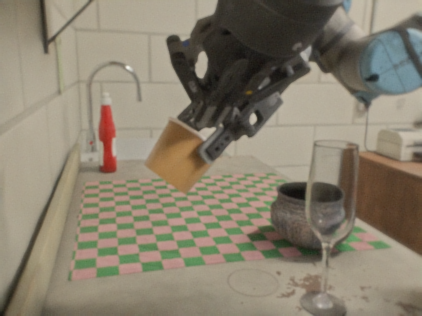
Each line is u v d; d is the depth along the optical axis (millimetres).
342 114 2180
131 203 881
